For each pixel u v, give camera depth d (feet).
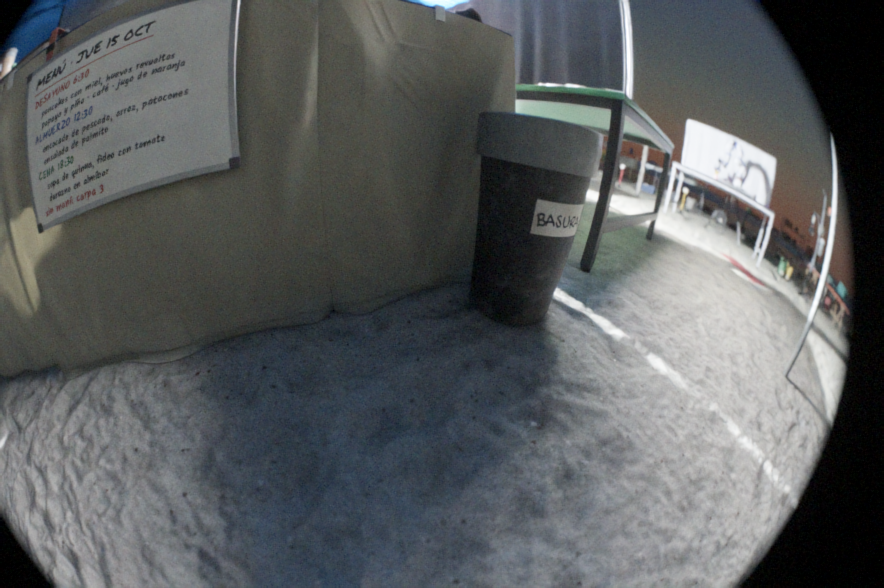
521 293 2.200
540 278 2.101
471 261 3.090
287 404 1.674
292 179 1.903
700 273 3.655
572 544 0.816
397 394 1.803
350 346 2.194
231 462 1.245
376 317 2.522
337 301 2.554
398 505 1.148
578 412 1.577
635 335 2.227
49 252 1.042
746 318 2.210
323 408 1.675
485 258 2.308
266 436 1.444
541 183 1.708
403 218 2.479
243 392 1.711
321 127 1.891
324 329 2.351
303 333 2.292
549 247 1.945
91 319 1.449
